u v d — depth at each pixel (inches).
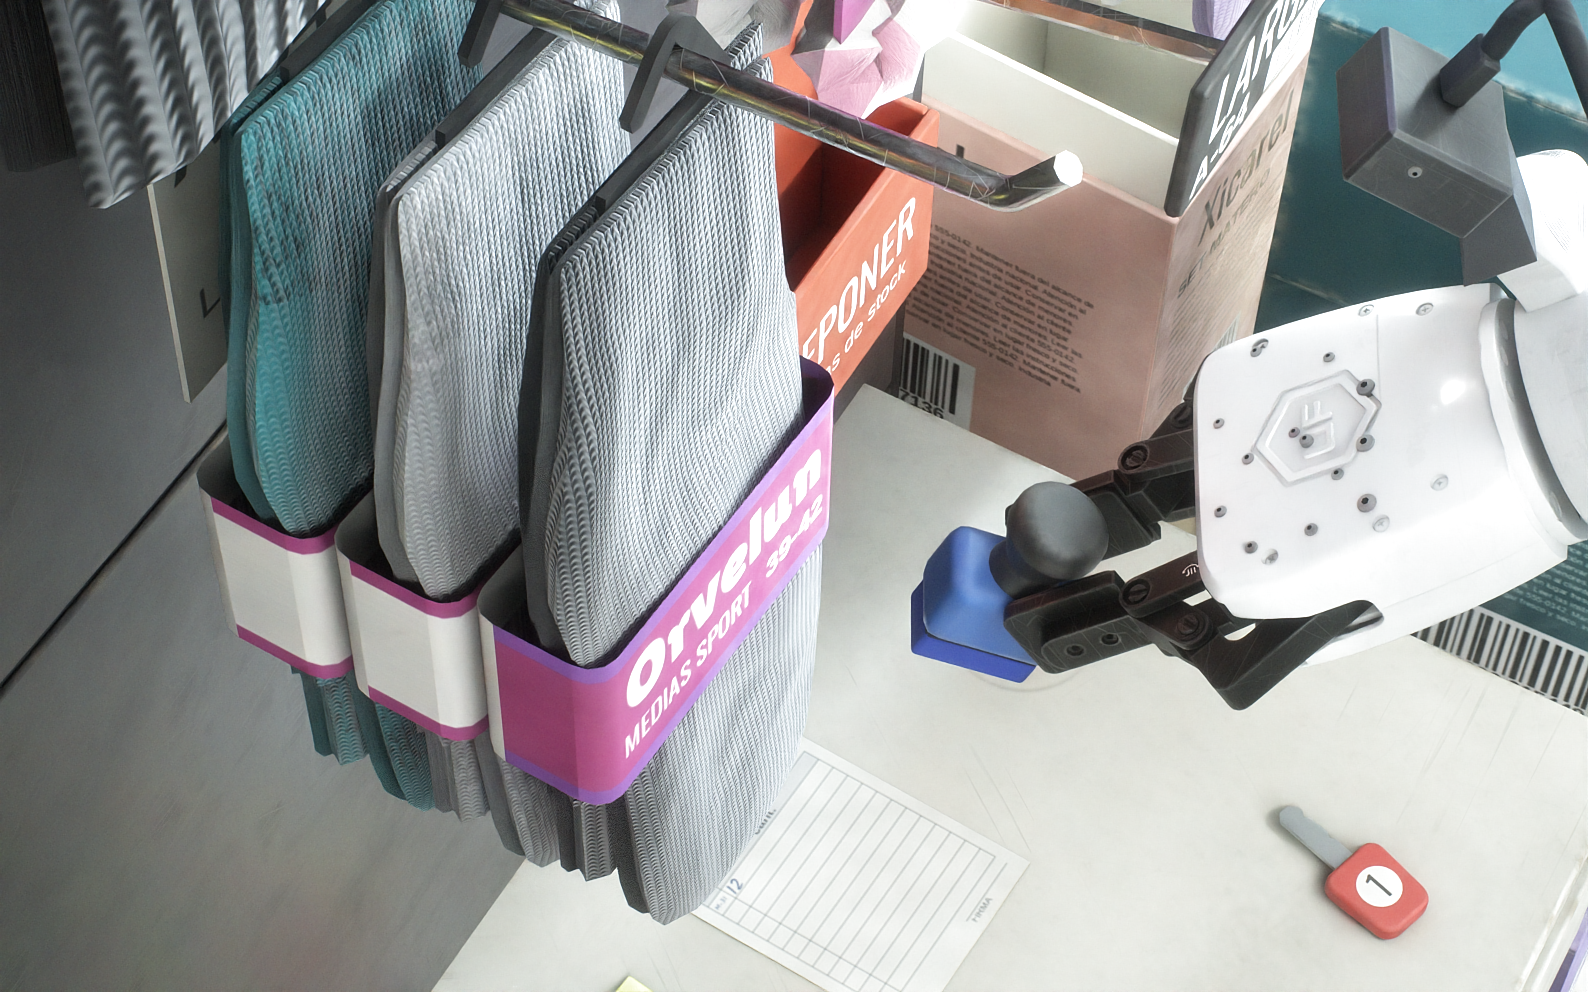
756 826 32.66
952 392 55.79
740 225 25.53
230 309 26.13
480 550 26.97
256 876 37.80
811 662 32.16
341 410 26.72
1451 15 45.76
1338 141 47.19
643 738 27.96
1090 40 55.43
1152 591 42.58
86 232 28.78
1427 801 47.25
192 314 27.24
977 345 54.58
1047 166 22.75
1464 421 40.96
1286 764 47.45
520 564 27.32
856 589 48.69
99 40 17.24
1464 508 40.43
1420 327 42.19
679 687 28.22
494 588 27.05
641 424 25.32
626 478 25.41
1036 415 55.02
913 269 44.93
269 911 38.56
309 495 26.84
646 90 23.72
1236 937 45.84
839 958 45.23
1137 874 46.30
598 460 24.66
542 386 24.25
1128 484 44.16
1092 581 43.04
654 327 24.94
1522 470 40.54
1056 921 45.81
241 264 25.05
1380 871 46.23
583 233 23.97
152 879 35.37
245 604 28.40
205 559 33.38
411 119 26.00
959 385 55.56
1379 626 41.61
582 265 23.73
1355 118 38.01
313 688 30.68
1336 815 47.03
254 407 25.67
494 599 27.15
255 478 26.59
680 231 24.79
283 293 25.16
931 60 50.73
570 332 23.93
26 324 28.53
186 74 17.86
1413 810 47.15
